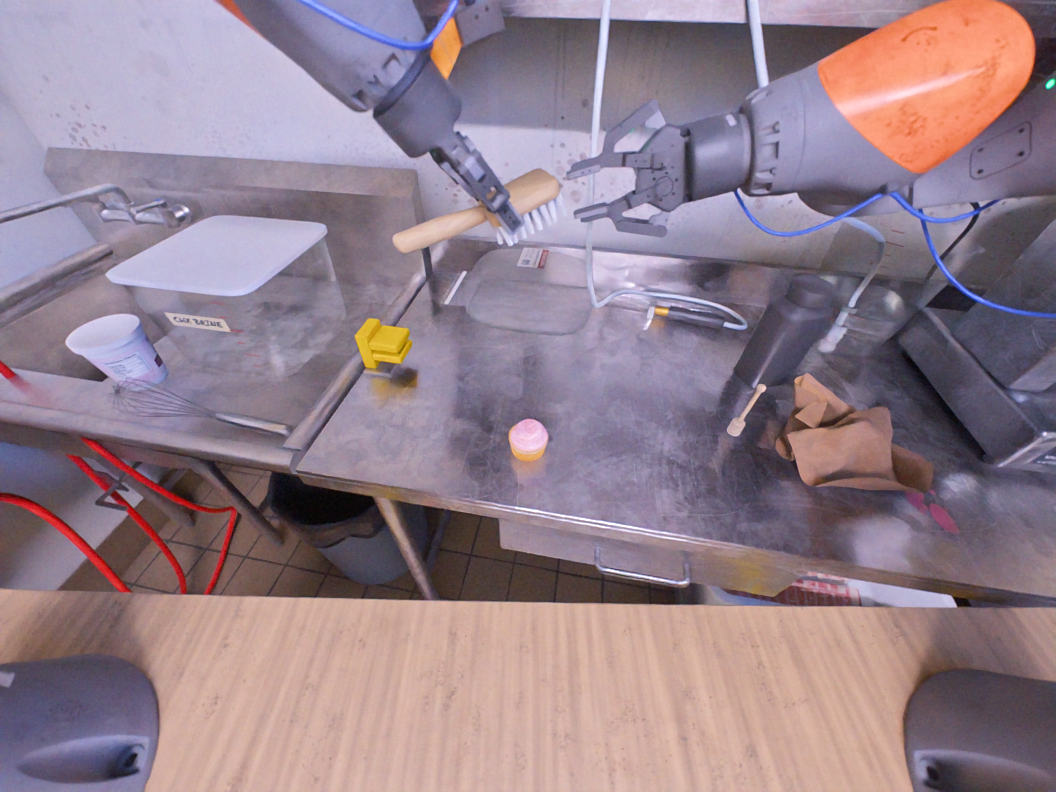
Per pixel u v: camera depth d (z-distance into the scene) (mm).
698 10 454
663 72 699
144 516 1397
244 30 763
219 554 1406
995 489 595
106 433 645
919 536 540
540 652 433
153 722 378
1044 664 428
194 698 399
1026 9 408
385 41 261
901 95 312
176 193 981
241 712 392
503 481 595
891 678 418
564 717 393
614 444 647
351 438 648
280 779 358
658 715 395
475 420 680
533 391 732
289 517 984
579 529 575
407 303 942
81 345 687
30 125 977
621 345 833
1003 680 369
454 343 830
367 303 1007
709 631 449
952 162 384
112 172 978
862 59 323
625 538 569
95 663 389
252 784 355
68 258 1060
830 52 643
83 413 731
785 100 346
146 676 411
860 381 764
